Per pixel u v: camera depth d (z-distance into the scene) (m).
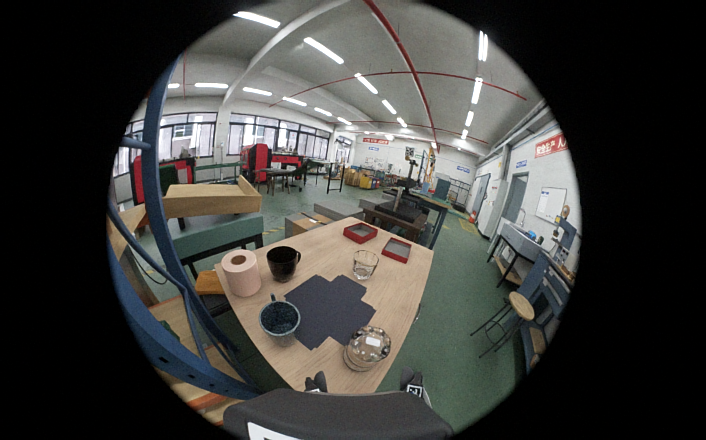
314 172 8.582
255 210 0.659
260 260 0.510
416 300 0.443
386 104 4.334
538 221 1.072
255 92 3.665
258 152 4.132
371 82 3.042
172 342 0.070
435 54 1.197
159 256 0.844
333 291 0.448
